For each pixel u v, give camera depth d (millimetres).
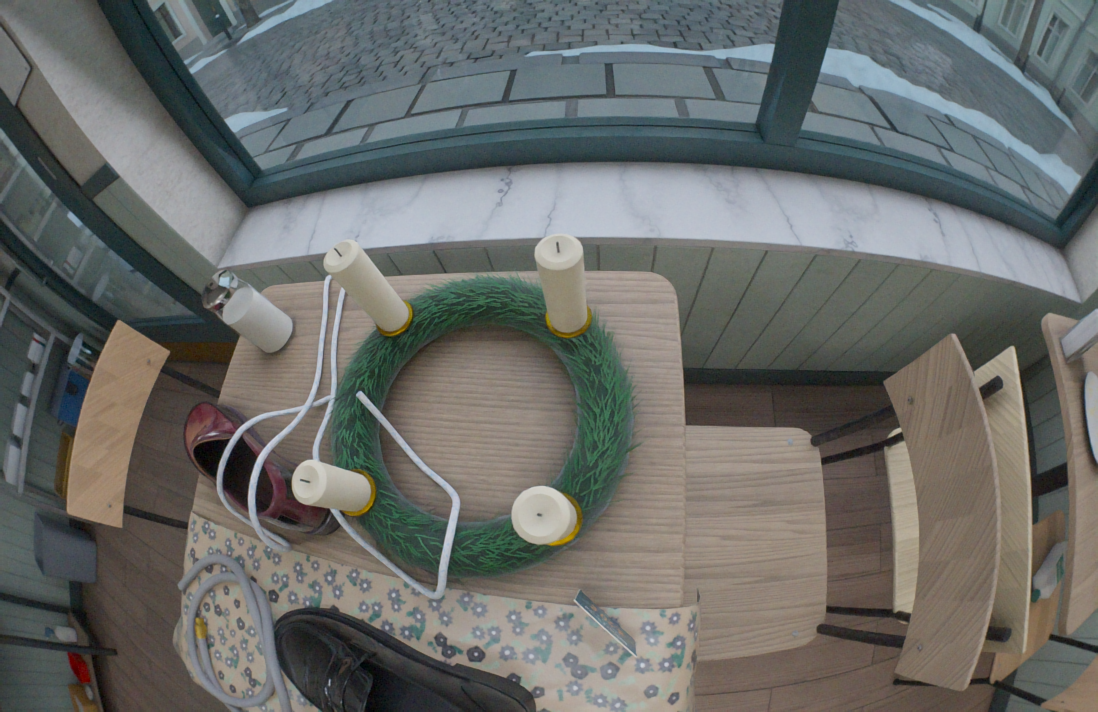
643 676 279
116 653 852
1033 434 709
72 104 257
